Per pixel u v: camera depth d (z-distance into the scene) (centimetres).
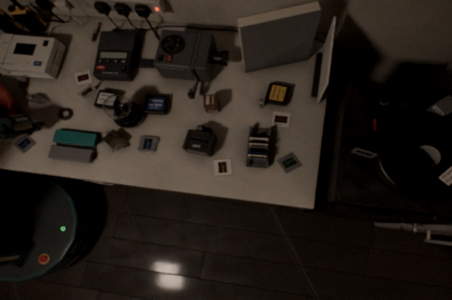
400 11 92.5
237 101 104.6
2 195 160.4
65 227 154.1
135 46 109.4
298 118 101.6
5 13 109.3
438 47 107.1
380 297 157.8
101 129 106.3
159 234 173.8
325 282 161.4
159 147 103.2
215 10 103.6
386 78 132.9
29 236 154.5
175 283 167.2
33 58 107.2
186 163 101.2
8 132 92.5
